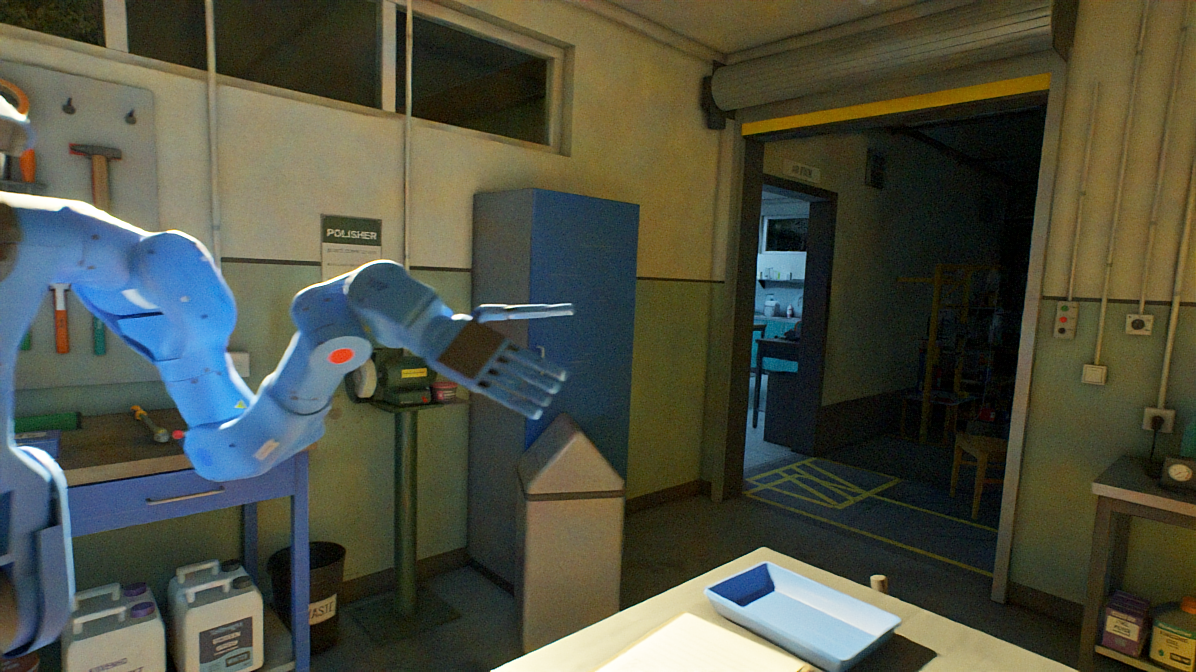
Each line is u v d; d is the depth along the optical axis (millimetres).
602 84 3321
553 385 773
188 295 871
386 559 2778
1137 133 2555
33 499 776
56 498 798
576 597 2379
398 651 2356
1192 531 2493
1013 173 7445
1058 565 2813
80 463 1557
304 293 820
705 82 3805
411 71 2587
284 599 2245
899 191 5930
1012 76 2824
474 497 2980
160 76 2052
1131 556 2629
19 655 809
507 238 2691
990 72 2885
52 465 802
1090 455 2710
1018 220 8105
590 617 2404
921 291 6550
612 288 2891
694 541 3484
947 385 6994
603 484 2353
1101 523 2220
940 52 2802
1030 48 2615
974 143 6060
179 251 863
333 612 2340
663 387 3919
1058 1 2483
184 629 1765
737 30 3518
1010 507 2892
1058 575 2815
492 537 2882
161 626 1721
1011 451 2878
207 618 1789
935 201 6549
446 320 817
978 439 4252
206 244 2187
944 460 5400
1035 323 2788
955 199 6928
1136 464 2487
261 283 2317
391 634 2439
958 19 2723
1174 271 2493
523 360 802
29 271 726
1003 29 2608
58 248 747
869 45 2999
